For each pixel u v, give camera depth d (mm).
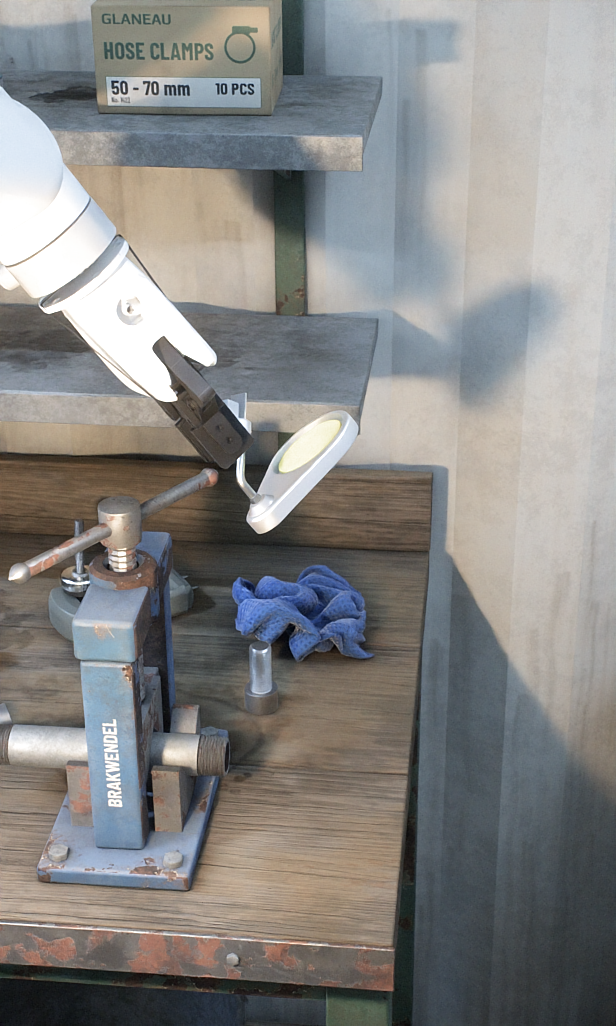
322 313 1652
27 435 1755
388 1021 1280
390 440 1746
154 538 1288
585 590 1771
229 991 1289
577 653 1807
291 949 1204
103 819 1257
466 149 1592
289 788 1364
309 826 1319
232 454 1175
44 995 1818
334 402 1442
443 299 1665
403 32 1547
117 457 1780
